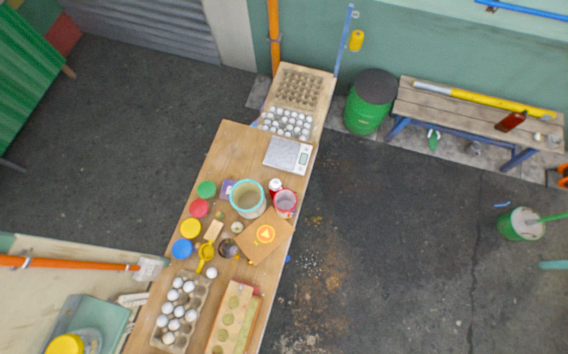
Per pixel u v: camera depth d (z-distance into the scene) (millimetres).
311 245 2045
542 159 2265
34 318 609
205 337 1126
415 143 2311
